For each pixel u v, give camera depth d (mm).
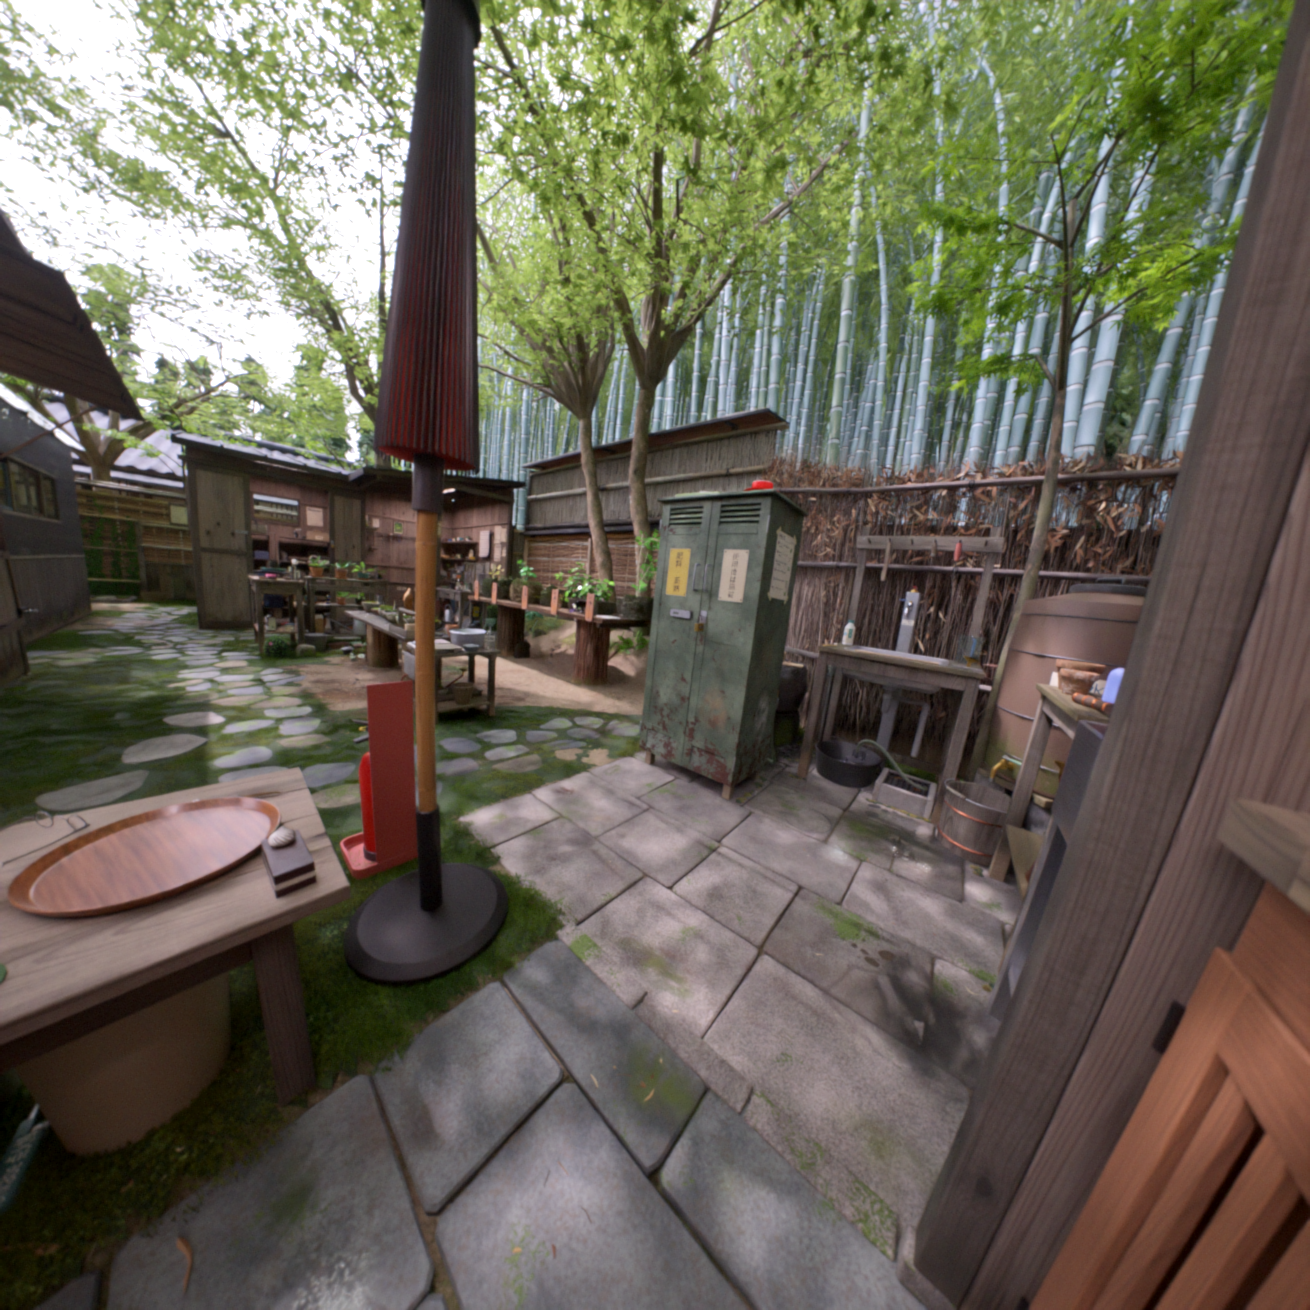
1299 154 249
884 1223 532
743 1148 613
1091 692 1218
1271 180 259
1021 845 1213
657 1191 556
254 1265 443
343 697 2616
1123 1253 281
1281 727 276
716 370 6476
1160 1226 253
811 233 5481
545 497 6076
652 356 3882
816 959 1001
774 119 1716
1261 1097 211
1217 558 292
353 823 1341
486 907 1018
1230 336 280
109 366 1708
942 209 1813
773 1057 758
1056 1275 332
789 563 1804
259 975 542
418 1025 755
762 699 1853
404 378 706
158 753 1603
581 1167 573
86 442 5855
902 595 2503
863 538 2384
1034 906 810
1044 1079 379
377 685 1046
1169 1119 268
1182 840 313
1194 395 3319
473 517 7185
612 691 3581
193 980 494
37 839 591
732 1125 643
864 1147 624
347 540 5261
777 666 1925
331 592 5225
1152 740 323
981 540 2003
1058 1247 374
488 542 6776
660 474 4677
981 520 2170
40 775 1346
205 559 4220
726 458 4099
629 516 5051
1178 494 319
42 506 3442
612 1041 763
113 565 5926
